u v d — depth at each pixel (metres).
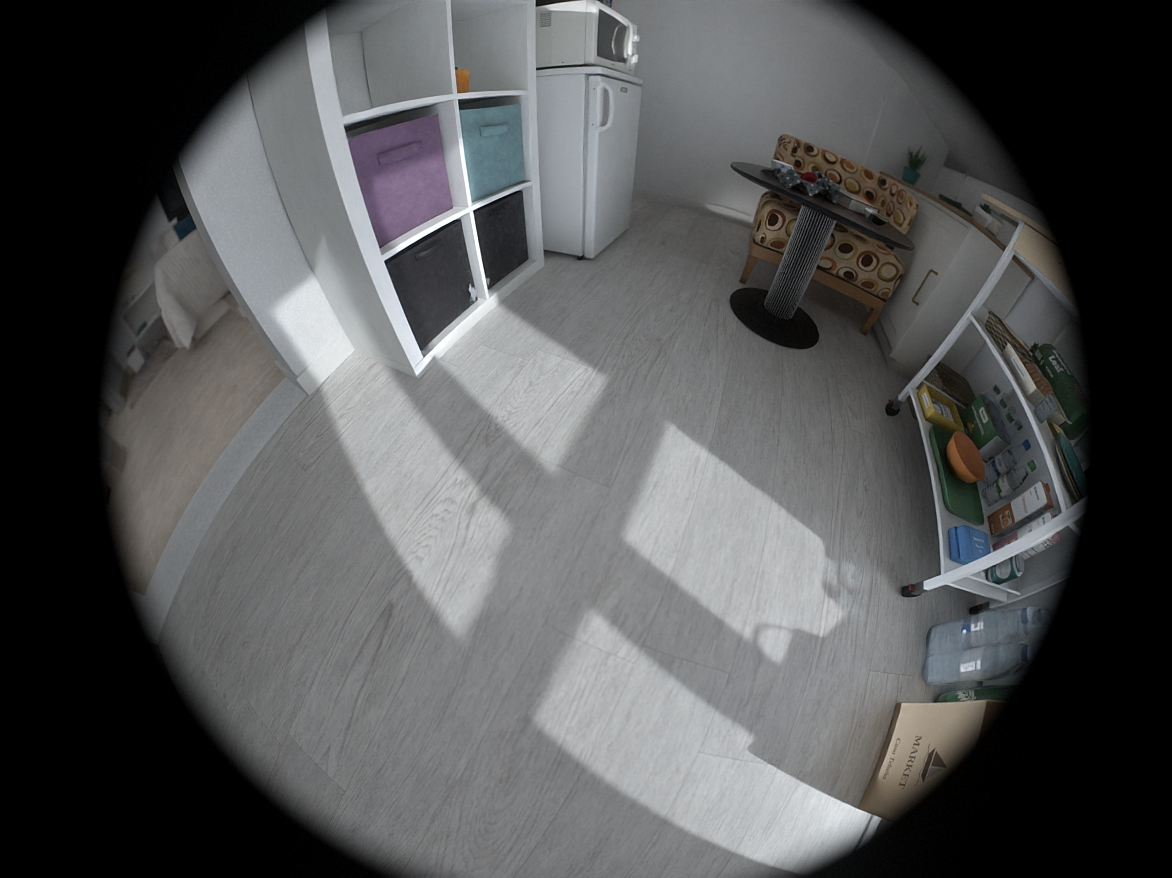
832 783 0.292
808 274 0.943
